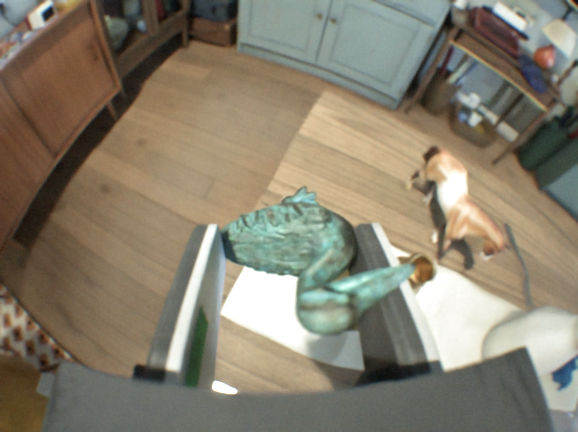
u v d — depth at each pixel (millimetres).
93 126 1324
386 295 69
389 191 489
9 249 962
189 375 54
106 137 1304
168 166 1281
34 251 996
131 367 904
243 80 1581
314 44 1437
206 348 71
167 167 1278
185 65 1593
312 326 57
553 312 267
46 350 829
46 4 527
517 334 304
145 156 1287
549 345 241
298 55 1546
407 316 62
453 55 1511
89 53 889
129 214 1159
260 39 1526
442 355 381
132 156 1278
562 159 1401
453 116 1671
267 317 377
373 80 1500
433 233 468
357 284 64
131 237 1119
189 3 1350
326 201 463
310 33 1380
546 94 1002
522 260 463
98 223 1117
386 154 523
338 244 82
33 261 976
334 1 1151
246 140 1397
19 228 1018
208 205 1231
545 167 1605
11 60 503
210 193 1255
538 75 982
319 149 504
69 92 898
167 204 1205
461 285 434
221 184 1281
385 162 515
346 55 1432
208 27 1582
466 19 1044
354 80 1579
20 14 590
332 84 1666
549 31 829
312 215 89
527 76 979
